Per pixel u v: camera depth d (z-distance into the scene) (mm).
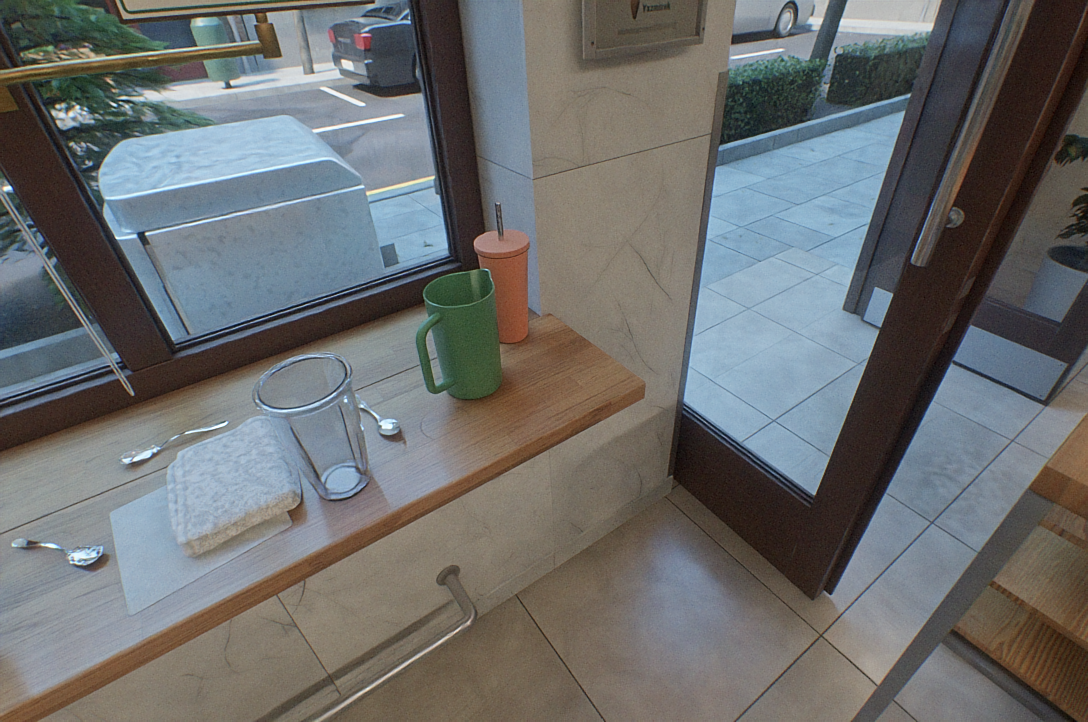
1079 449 499
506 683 1270
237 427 752
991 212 765
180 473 689
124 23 554
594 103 868
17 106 628
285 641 1045
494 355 809
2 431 773
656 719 1195
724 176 4129
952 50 1832
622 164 964
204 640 929
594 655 1314
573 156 894
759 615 1374
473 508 1184
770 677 1253
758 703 1211
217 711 1028
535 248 947
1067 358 1834
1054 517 1023
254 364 934
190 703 979
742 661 1286
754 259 2985
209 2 583
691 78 960
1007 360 1990
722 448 1475
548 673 1285
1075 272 2084
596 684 1260
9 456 774
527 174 878
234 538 642
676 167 1046
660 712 1206
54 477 736
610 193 980
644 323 1223
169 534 651
